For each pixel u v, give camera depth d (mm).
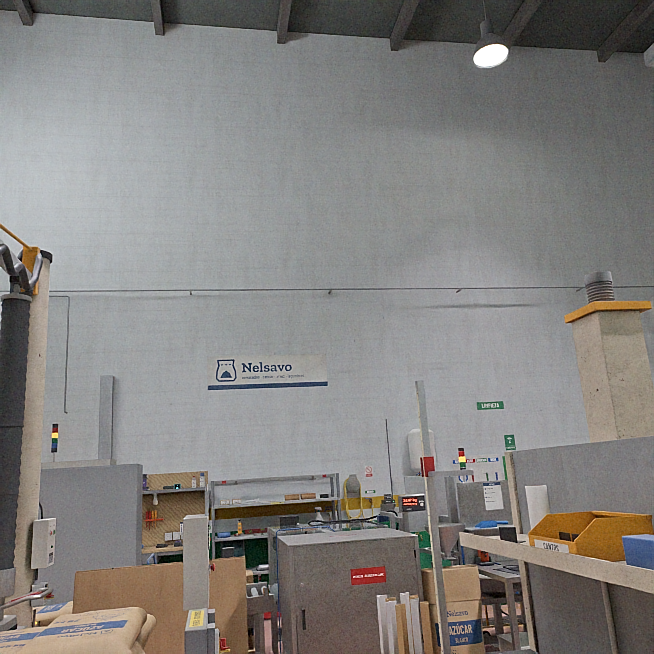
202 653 2309
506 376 8932
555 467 1816
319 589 4132
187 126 9028
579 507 1703
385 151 9482
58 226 8362
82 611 4410
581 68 10483
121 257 8405
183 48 9318
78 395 7889
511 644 4360
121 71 9058
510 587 4267
